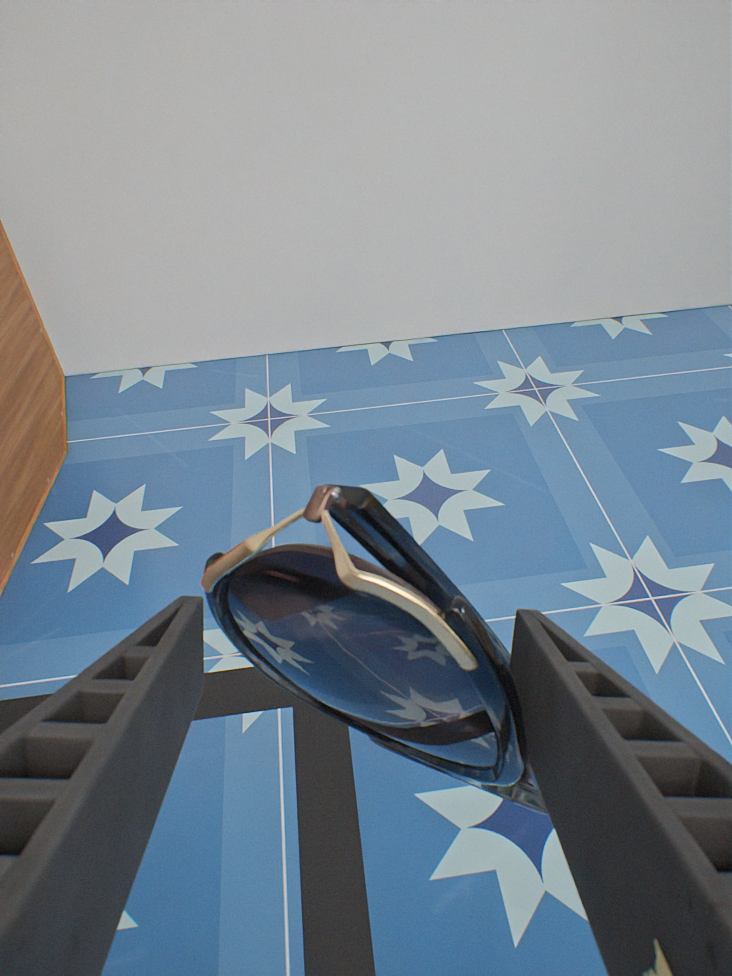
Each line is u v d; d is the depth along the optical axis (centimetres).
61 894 6.1
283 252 49.0
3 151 42.4
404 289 52.2
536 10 41.0
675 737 8.3
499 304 54.1
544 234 50.7
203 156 44.1
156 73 40.7
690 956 6.0
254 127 43.3
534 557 37.4
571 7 41.2
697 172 49.0
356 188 46.7
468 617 8.7
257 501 41.8
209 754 29.9
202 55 40.4
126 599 36.5
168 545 39.4
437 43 41.5
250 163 44.7
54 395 44.7
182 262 48.6
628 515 39.4
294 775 29.0
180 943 24.6
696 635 33.2
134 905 25.6
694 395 47.8
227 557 10.7
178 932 24.9
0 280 38.8
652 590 35.4
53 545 39.8
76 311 50.0
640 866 7.0
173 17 39.0
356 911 25.1
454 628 8.8
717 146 47.9
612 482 41.6
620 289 54.6
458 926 24.6
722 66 44.5
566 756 9.3
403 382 50.7
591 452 43.8
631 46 43.0
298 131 43.8
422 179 46.8
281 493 42.2
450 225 49.3
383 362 52.8
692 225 51.7
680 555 37.0
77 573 38.1
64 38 39.0
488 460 43.6
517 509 40.2
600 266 53.0
